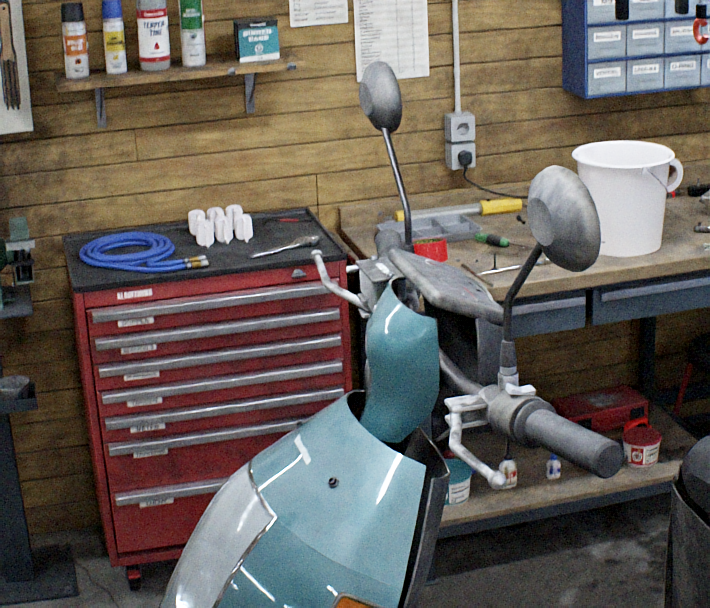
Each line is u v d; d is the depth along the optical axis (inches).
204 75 139.61
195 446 137.69
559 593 140.47
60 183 146.25
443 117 156.86
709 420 172.19
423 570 53.52
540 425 48.14
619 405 161.64
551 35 157.99
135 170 148.27
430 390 55.03
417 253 139.77
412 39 153.02
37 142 144.34
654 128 165.04
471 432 162.26
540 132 160.81
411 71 153.94
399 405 55.69
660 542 149.37
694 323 174.11
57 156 145.36
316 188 154.84
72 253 141.77
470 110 157.58
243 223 143.60
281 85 150.46
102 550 152.28
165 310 131.92
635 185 139.06
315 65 150.95
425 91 155.40
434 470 57.71
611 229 141.21
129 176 148.25
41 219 146.61
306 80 151.13
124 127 146.68
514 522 144.83
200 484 138.38
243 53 143.07
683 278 142.72
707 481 63.75
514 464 147.87
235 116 149.89
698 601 66.53
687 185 167.18
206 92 148.27
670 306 143.49
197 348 135.01
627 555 147.15
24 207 145.82
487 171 160.13
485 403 50.96
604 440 45.50
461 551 150.13
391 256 58.54
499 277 137.49
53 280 148.73
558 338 168.77
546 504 145.39
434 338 54.07
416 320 54.41
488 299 55.71
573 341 169.51
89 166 147.11
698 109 166.13
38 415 152.23
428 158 157.64
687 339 174.46
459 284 56.47
